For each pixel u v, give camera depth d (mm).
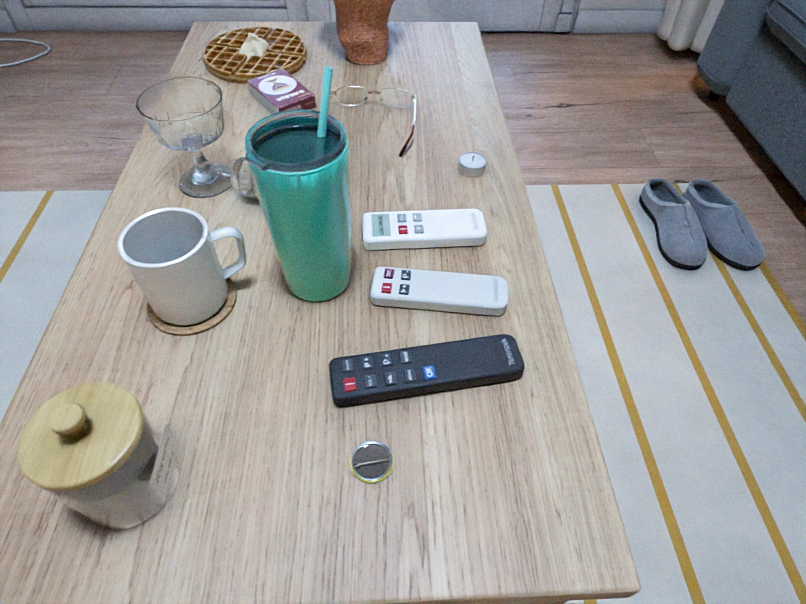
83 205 1305
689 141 1544
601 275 1193
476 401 513
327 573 415
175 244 564
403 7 1874
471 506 450
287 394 514
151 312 567
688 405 988
